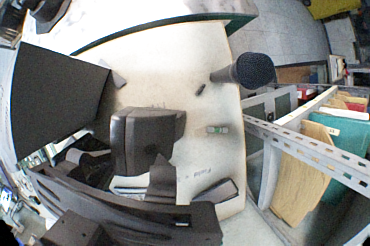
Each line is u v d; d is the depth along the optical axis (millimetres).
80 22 205
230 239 270
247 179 570
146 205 52
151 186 68
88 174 136
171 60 251
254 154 701
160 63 247
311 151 145
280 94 686
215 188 277
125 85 238
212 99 281
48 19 149
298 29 1251
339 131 184
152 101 255
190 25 248
